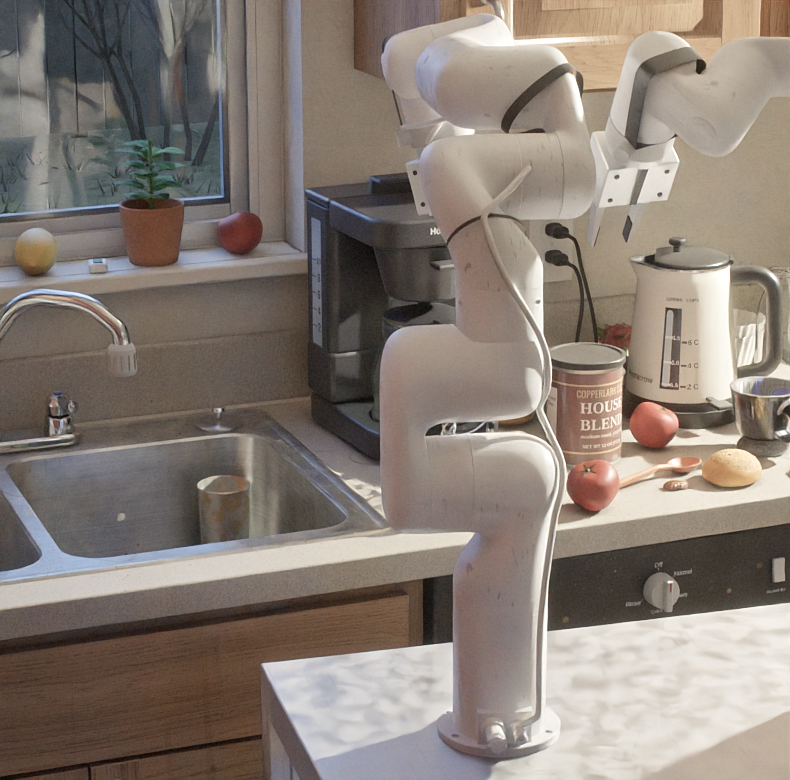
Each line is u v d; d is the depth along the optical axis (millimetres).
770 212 3388
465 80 2222
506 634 2193
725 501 2739
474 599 2191
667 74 2302
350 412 2954
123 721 2530
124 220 3036
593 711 2317
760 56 2331
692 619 2554
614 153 2384
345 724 2291
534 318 2133
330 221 2908
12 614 2423
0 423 3005
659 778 2167
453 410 2144
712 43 2894
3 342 2998
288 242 3183
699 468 2861
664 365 3018
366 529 2640
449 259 2831
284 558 2560
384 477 2166
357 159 3117
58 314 3017
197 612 2551
